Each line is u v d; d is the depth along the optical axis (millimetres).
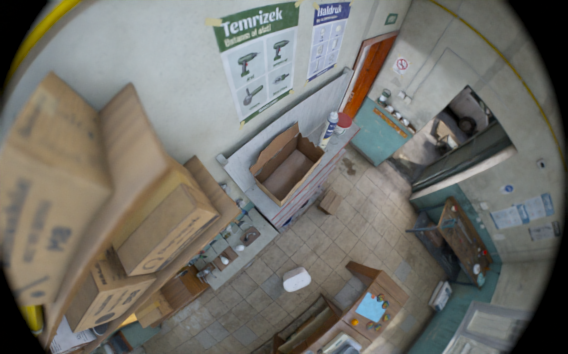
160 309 869
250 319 1919
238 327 1861
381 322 1143
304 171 1022
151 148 144
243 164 776
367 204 2533
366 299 1262
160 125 336
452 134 2981
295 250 2310
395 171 2740
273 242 2356
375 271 1472
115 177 133
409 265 2113
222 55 323
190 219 312
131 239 274
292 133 857
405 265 2121
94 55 115
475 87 695
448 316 1314
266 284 2130
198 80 331
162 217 294
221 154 625
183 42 231
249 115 592
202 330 1802
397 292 1255
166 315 959
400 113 1682
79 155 92
